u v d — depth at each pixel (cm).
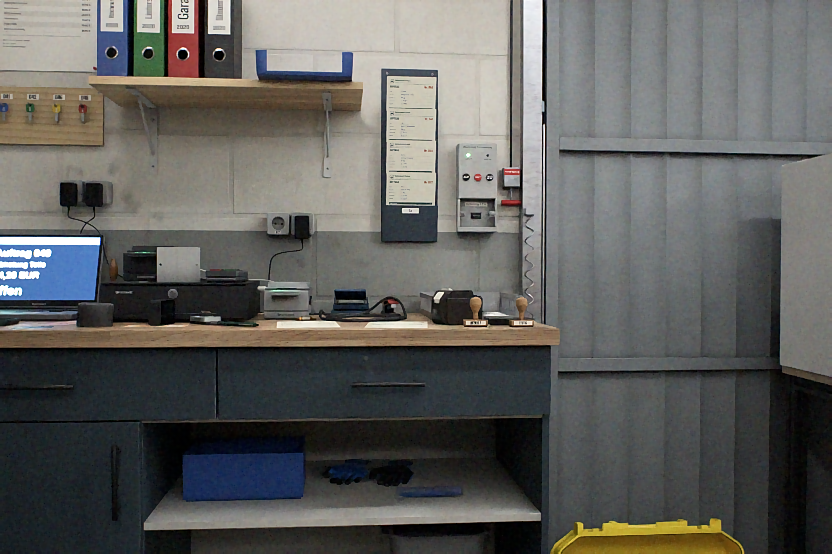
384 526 218.2
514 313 227.5
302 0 244.2
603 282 251.6
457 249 249.6
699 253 253.6
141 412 181.8
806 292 225.7
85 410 180.6
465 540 205.5
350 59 210.8
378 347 186.5
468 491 211.9
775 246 256.6
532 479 202.0
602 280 251.5
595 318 251.0
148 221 241.0
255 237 243.9
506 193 250.7
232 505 198.5
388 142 239.7
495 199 245.5
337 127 245.7
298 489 203.8
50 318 205.7
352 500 203.3
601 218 251.2
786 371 237.6
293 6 243.9
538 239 247.2
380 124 246.9
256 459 202.5
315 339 182.1
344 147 245.9
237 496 202.1
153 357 181.9
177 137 241.3
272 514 191.5
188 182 241.8
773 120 255.4
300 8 244.1
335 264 246.2
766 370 256.5
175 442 220.3
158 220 241.2
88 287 230.2
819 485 259.2
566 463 251.3
